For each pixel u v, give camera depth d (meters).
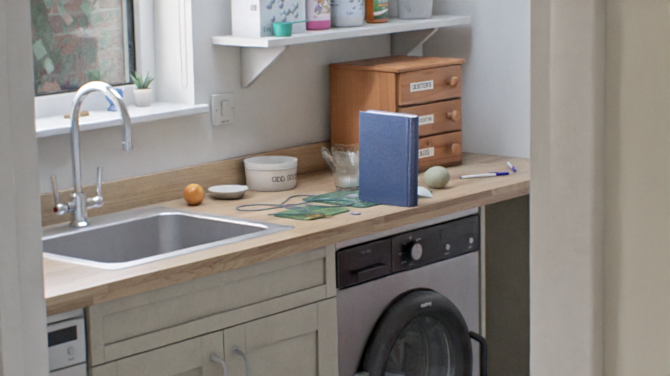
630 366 1.295
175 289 3.805
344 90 4.929
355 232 4.201
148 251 4.330
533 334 1.336
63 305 3.509
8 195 1.877
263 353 4.060
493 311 5.279
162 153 4.535
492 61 5.170
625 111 1.265
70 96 4.464
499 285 5.249
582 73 1.265
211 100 4.643
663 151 1.249
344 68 4.912
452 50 5.263
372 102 4.861
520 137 5.143
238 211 4.371
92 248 4.189
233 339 3.965
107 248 4.225
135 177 4.444
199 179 4.622
